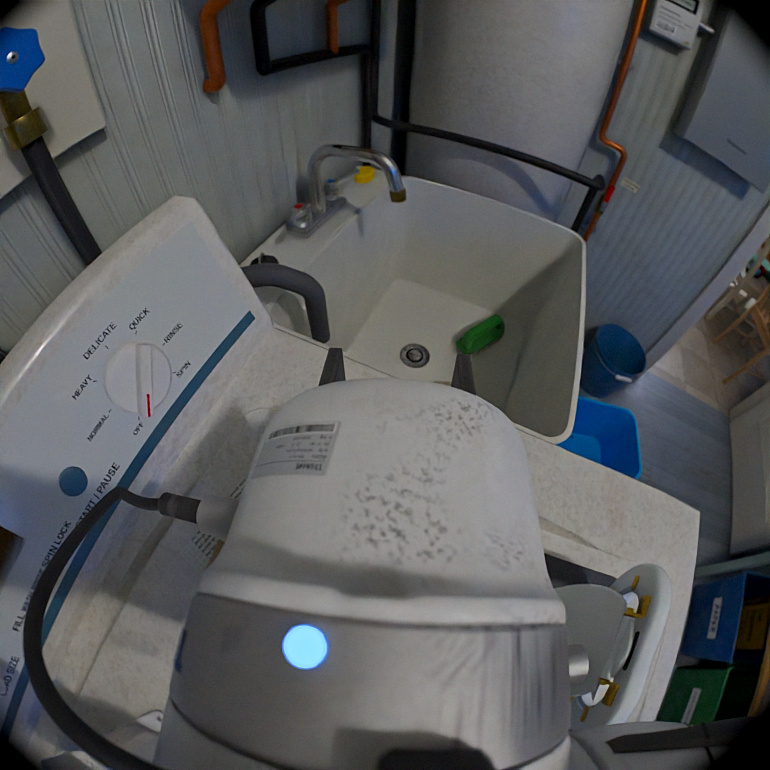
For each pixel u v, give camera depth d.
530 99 0.500
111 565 0.236
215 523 0.074
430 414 0.071
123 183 0.285
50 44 0.111
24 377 0.163
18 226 0.192
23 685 0.120
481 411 0.076
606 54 0.392
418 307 0.914
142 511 0.267
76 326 0.194
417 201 0.759
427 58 0.543
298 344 0.374
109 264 0.211
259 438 0.308
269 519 0.058
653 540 0.255
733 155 0.506
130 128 0.254
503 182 0.680
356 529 0.053
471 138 0.598
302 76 0.439
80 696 0.152
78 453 0.205
